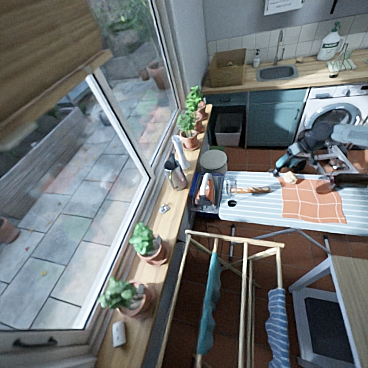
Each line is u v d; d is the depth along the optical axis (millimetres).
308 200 1043
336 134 644
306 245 1700
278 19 1921
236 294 1574
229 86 2024
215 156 1928
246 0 1867
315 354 1170
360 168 2080
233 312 1501
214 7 1961
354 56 1884
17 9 401
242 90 1958
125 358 724
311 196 1054
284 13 1878
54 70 478
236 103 2099
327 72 1804
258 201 1104
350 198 1002
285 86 1829
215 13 1996
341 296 761
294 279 1556
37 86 446
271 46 2101
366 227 899
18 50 395
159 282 871
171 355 1416
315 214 986
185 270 1780
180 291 1675
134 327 780
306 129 1983
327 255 1617
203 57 2131
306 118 2069
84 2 540
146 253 874
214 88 2063
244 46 2158
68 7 494
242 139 2771
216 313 1520
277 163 865
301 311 1307
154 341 1297
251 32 2051
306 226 959
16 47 390
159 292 844
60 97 481
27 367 524
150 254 867
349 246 1628
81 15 533
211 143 2759
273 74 2143
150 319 786
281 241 1766
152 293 838
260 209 1069
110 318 819
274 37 2033
